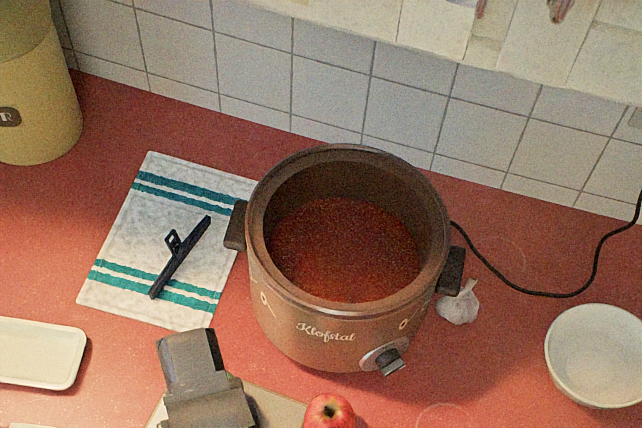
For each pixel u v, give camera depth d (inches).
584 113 42.25
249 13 42.32
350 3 25.24
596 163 44.95
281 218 41.08
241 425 26.55
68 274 43.80
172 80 47.97
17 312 42.63
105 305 43.04
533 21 24.16
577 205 48.10
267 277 36.54
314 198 41.81
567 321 43.47
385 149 48.11
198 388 29.21
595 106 41.71
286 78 45.40
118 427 40.49
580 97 41.46
